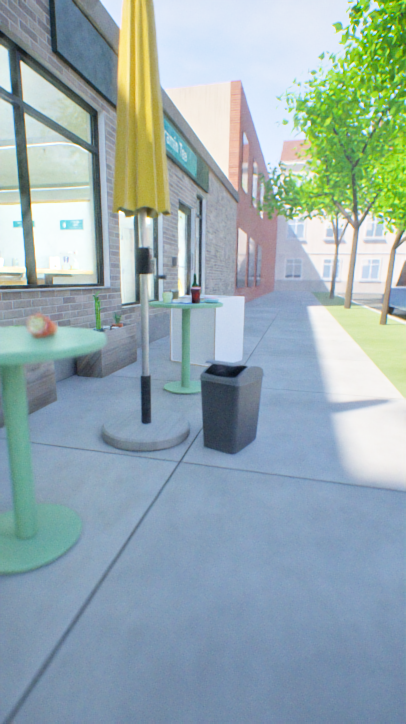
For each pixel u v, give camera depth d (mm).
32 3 2820
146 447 2054
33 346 1072
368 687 883
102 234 4150
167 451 2073
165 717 818
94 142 3925
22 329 1412
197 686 881
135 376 3639
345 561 1279
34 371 2622
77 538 1354
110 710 830
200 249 8266
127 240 9147
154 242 5736
